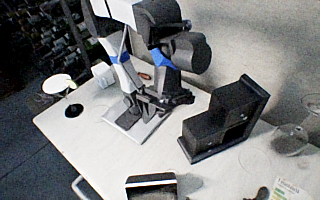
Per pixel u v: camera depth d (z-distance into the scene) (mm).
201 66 356
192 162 646
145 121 489
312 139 787
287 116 794
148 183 542
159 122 762
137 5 357
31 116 1963
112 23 549
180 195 596
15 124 1909
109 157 692
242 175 623
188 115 789
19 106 2063
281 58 666
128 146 715
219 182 613
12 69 2495
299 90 695
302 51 613
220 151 671
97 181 639
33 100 1481
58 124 801
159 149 699
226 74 865
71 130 777
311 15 552
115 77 970
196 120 631
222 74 880
